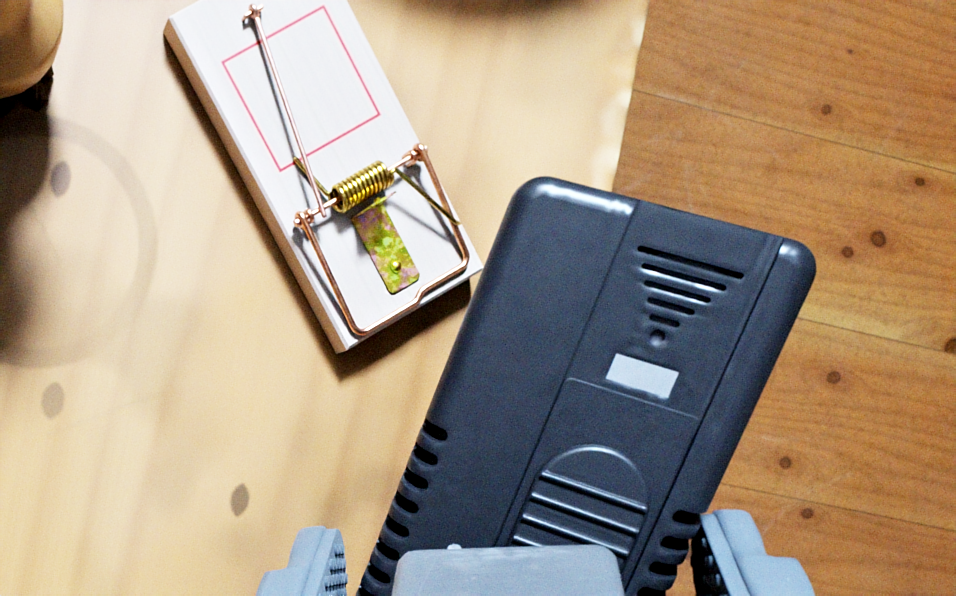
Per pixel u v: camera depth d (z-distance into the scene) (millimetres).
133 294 283
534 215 219
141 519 287
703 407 215
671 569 223
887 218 1124
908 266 1131
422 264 283
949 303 1140
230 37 272
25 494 282
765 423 1119
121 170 280
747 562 203
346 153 278
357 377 292
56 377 281
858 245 1122
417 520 234
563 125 296
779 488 1126
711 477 214
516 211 221
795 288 205
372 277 281
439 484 232
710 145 1092
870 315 1128
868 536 1144
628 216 213
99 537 285
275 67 270
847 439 1133
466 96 292
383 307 282
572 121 296
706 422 212
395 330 293
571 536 220
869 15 1108
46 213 278
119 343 283
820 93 1106
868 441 1137
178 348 285
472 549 158
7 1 222
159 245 283
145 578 288
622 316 218
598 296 220
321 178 278
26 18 237
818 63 1103
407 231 282
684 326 215
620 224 214
